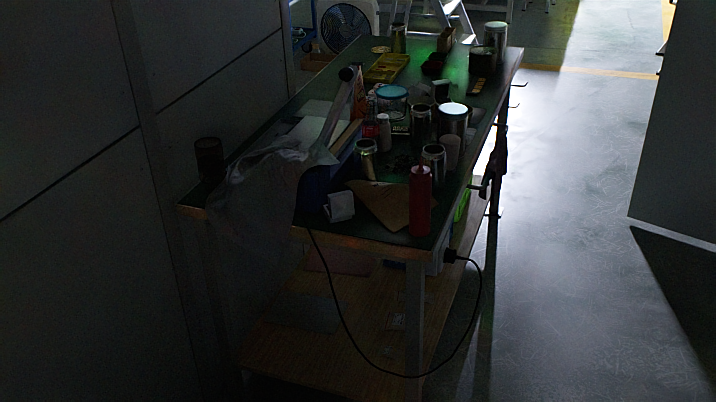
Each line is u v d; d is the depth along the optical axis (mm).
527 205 3094
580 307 2487
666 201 2803
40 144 1298
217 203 1722
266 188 1675
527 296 2549
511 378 2202
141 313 1703
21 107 1241
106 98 1452
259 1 2022
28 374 1368
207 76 1815
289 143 1846
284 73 2263
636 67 4510
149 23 1549
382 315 2218
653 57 4657
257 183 1680
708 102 2524
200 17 1740
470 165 1861
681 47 2497
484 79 2353
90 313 1517
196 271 1925
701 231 2767
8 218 1254
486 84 2347
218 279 1874
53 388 1444
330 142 1851
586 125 3787
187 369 1968
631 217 2938
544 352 2297
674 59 2531
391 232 1588
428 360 2039
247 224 1670
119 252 1579
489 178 1895
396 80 2407
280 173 1639
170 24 1624
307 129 1927
